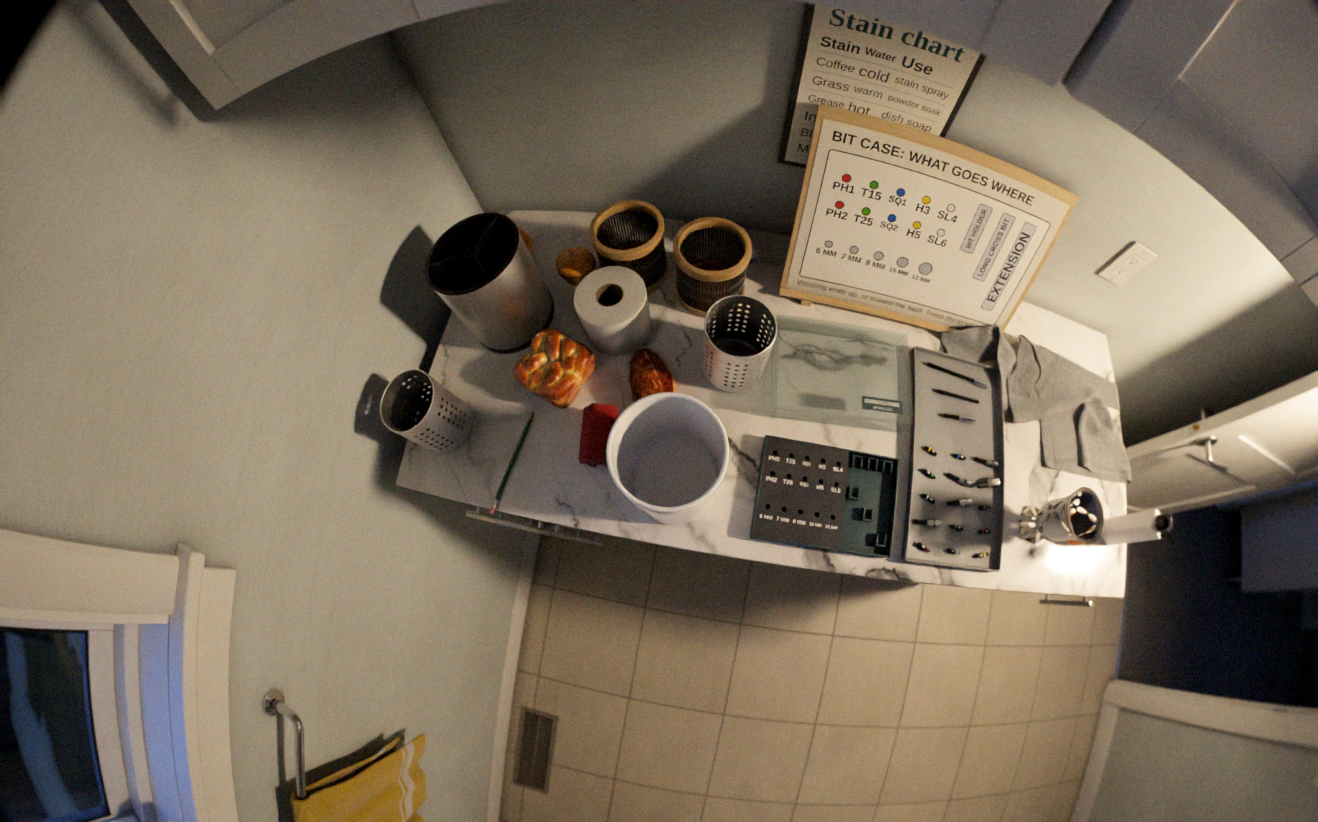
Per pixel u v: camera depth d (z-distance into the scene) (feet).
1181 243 1.368
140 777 0.608
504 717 4.363
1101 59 0.377
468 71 1.535
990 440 2.208
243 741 1.109
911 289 2.208
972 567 2.009
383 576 2.305
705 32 1.327
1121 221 1.498
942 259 2.010
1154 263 1.610
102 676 0.625
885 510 2.128
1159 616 4.525
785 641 4.739
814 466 2.142
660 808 4.256
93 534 0.555
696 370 2.325
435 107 1.743
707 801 4.277
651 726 4.519
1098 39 0.358
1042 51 0.432
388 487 2.297
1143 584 4.674
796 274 2.302
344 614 1.942
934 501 2.113
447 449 2.173
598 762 4.404
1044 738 4.241
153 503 0.815
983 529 2.079
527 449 2.235
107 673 0.656
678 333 2.378
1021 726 4.320
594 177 2.294
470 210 2.507
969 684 4.520
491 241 1.920
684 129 1.883
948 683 4.540
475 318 1.977
